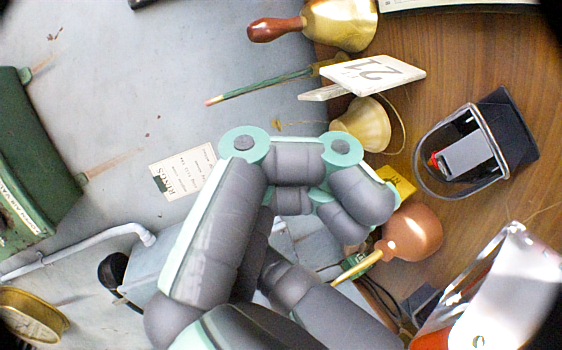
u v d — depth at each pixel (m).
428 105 0.155
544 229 0.073
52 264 0.263
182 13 0.213
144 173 0.284
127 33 0.198
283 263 0.059
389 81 0.131
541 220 0.075
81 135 0.224
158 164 0.286
